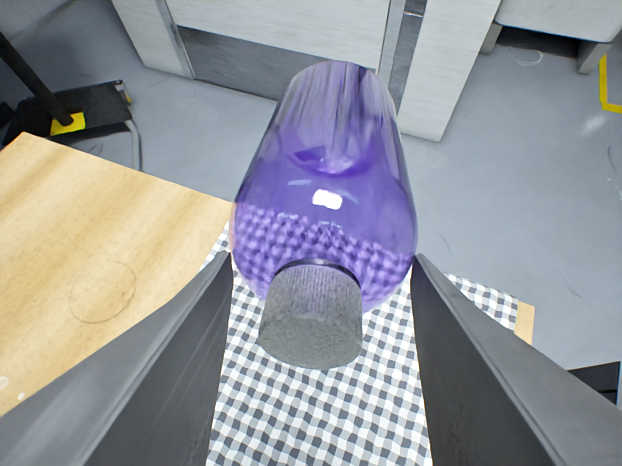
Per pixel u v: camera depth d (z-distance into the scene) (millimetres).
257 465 234
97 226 335
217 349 91
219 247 319
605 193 1219
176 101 1532
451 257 1113
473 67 1588
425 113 1269
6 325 289
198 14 1292
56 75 1651
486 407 60
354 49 1165
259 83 1464
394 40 1079
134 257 317
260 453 237
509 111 1438
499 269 1087
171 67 1596
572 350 960
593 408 50
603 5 1315
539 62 1592
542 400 52
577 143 1339
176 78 1613
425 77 1150
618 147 1323
